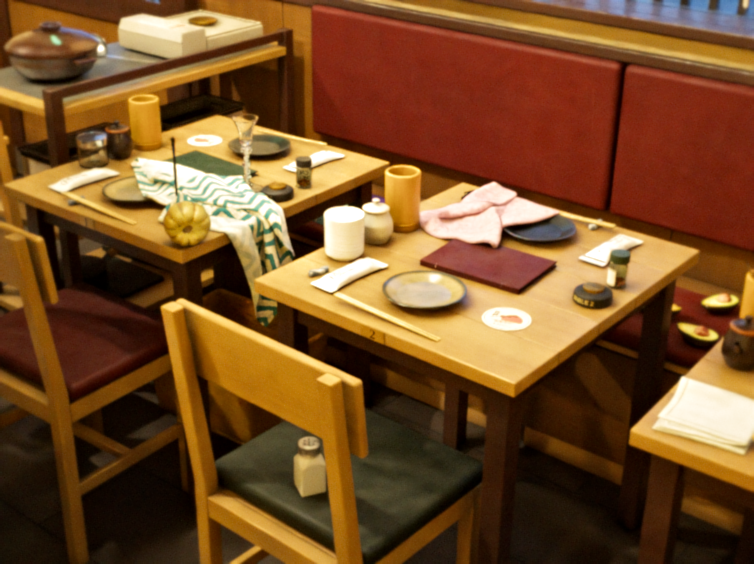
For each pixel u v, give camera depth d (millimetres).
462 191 2607
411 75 3182
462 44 3037
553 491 2734
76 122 4281
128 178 2604
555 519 2636
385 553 1875
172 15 3722
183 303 1879
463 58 3051
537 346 1945
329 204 2700
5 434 2927
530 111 2974
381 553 1864
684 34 2626
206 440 1987
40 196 2547
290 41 3405
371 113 3323
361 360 2983
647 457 2516
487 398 1944
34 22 4234
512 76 2972
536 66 2916
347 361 3234
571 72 2857
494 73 3004
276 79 3593
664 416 1726
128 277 3387
